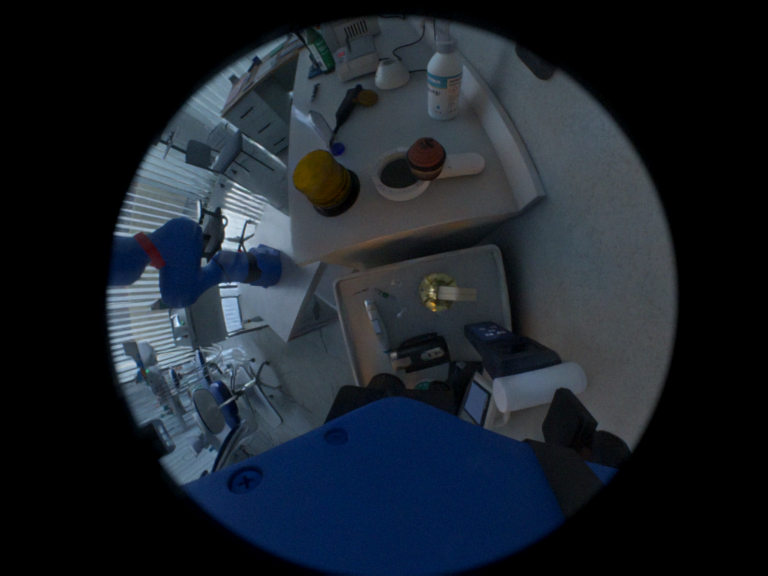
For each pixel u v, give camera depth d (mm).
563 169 124
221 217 999
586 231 124
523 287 298
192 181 1311
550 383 106
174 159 937
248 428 1291
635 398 68
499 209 238
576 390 96
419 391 71
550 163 138
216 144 1052
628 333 85
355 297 382
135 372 1021
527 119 134
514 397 112
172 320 694
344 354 1333
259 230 586
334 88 275
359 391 67
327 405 1443
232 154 944
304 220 319
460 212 253
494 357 164
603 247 106
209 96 632
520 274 301
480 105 192
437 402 55
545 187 166
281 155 1338
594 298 129
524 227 248
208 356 2046
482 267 317
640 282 71
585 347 146
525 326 308
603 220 97
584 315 147
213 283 335
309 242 320
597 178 87
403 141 259
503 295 299
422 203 266
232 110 646
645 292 66
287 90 912
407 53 220
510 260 331
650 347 61
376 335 353
